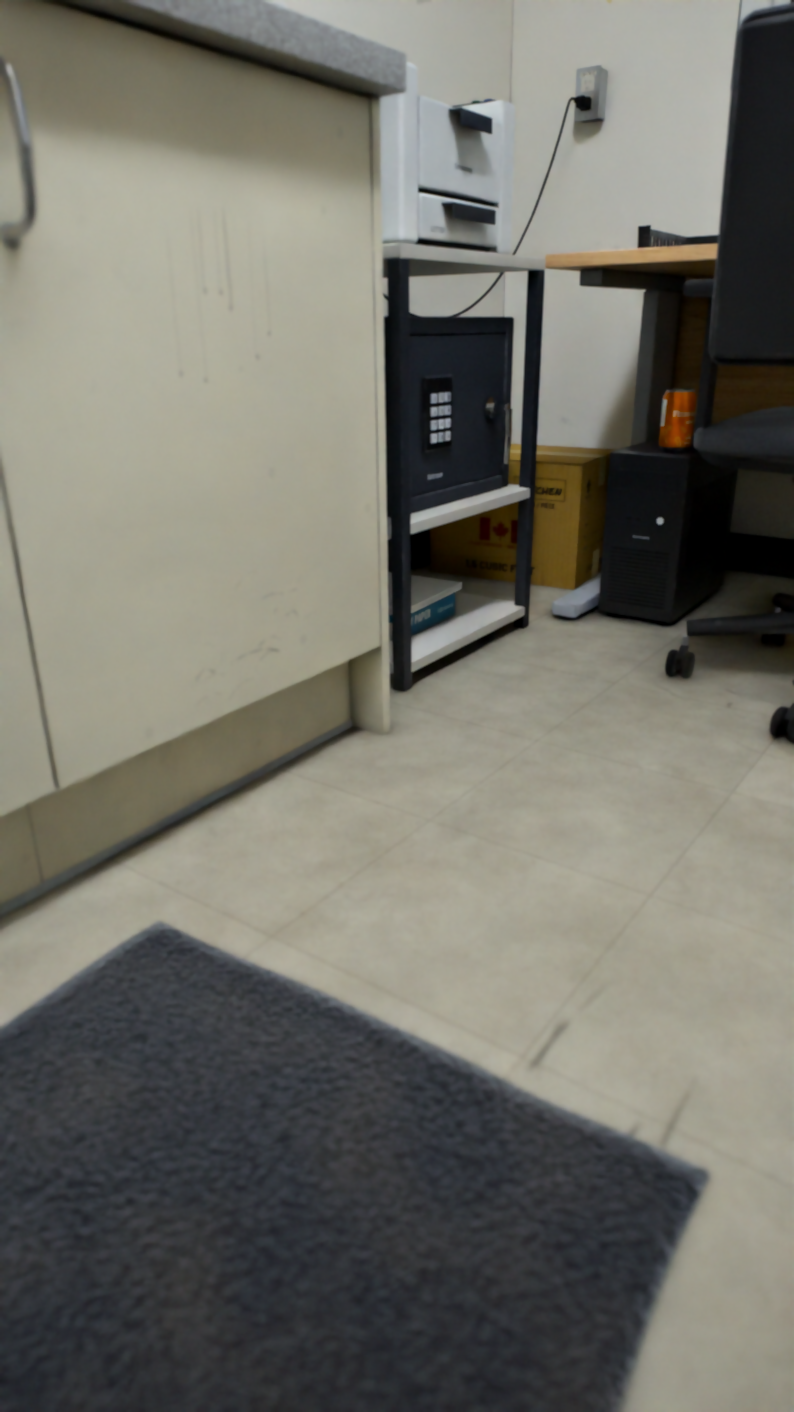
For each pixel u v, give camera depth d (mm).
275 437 1117
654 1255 633
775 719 1412
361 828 1189
